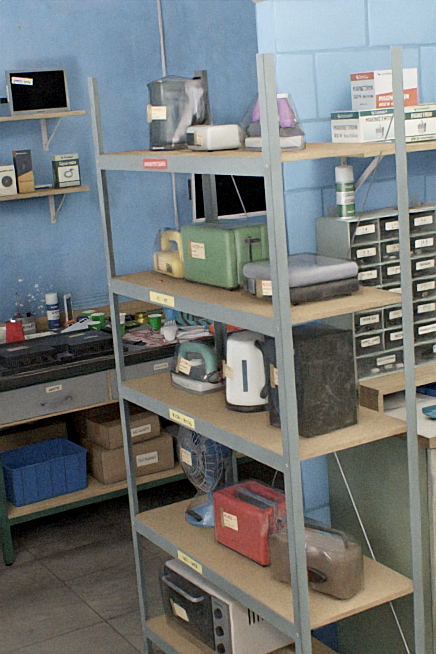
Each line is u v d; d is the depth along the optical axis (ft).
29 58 16.148
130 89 17.047
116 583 13.695
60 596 13.448
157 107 10.244
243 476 17.205
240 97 18.071
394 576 9.611
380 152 8.896
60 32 16.332
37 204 16.545
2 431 15.878
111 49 16.788
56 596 13.456
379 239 10.253
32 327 16.262
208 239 9.747
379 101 9.934
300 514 8.632
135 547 11.583
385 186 10.867
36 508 14.556
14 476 14.477
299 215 10.391
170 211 17.717
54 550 14.874
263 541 9.909
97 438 15.413
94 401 14.765
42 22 16.168
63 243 16.853
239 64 17.971
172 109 10.200
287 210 10.315
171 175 17.591
